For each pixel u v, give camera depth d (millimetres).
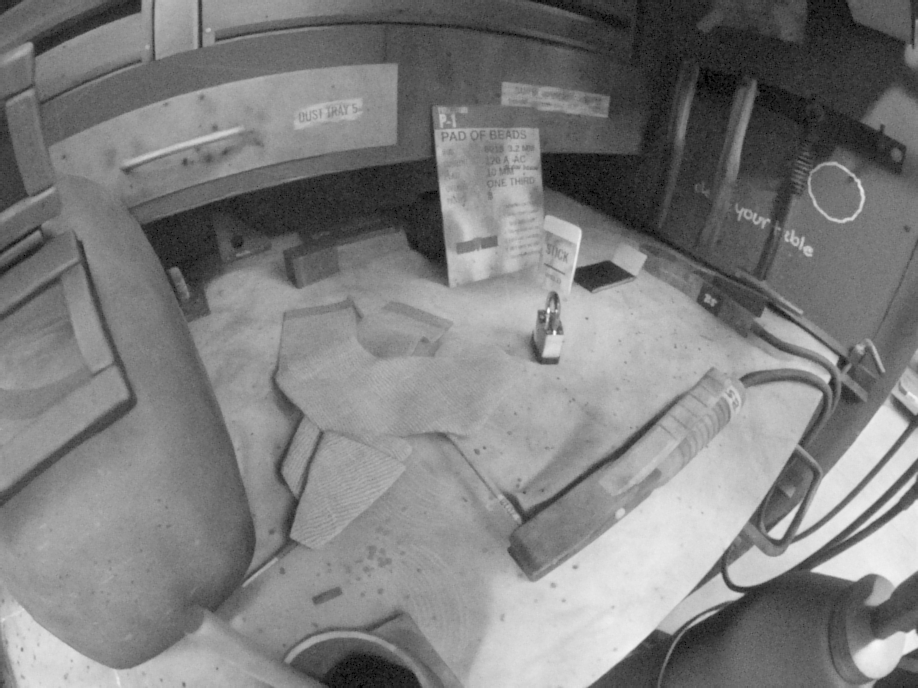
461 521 242
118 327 137
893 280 314
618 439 300
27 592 68
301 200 780
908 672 110
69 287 102
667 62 499
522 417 316
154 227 609
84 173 206
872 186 303
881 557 862
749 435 302
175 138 250
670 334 420
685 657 239
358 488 235
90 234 131
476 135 413
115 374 111
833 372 365
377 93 335
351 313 405
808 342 433
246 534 186
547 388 343
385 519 239
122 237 157
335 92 313
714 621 243
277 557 203
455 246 450
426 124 387
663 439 230
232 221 479
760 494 252
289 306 423
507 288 474
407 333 360
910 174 241
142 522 123
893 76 199
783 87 361
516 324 416
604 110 498
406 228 608
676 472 250
